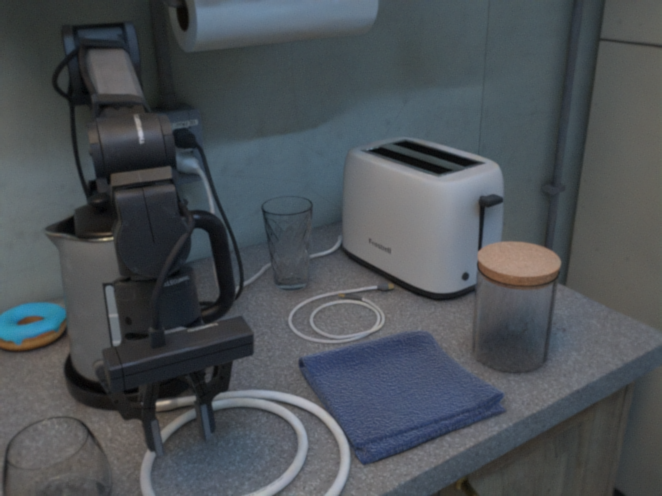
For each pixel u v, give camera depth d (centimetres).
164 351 54.9
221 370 64.6
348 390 79.8
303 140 121.1
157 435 62.4
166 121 59.1
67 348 91.9
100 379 59.6
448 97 137.1
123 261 52.7
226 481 68.5
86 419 78.0
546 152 160.4
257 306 101.4
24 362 89.0
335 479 68.4
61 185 100.1
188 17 83.0
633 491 176.2
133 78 67.9
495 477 86.5
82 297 76.0
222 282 86.0
